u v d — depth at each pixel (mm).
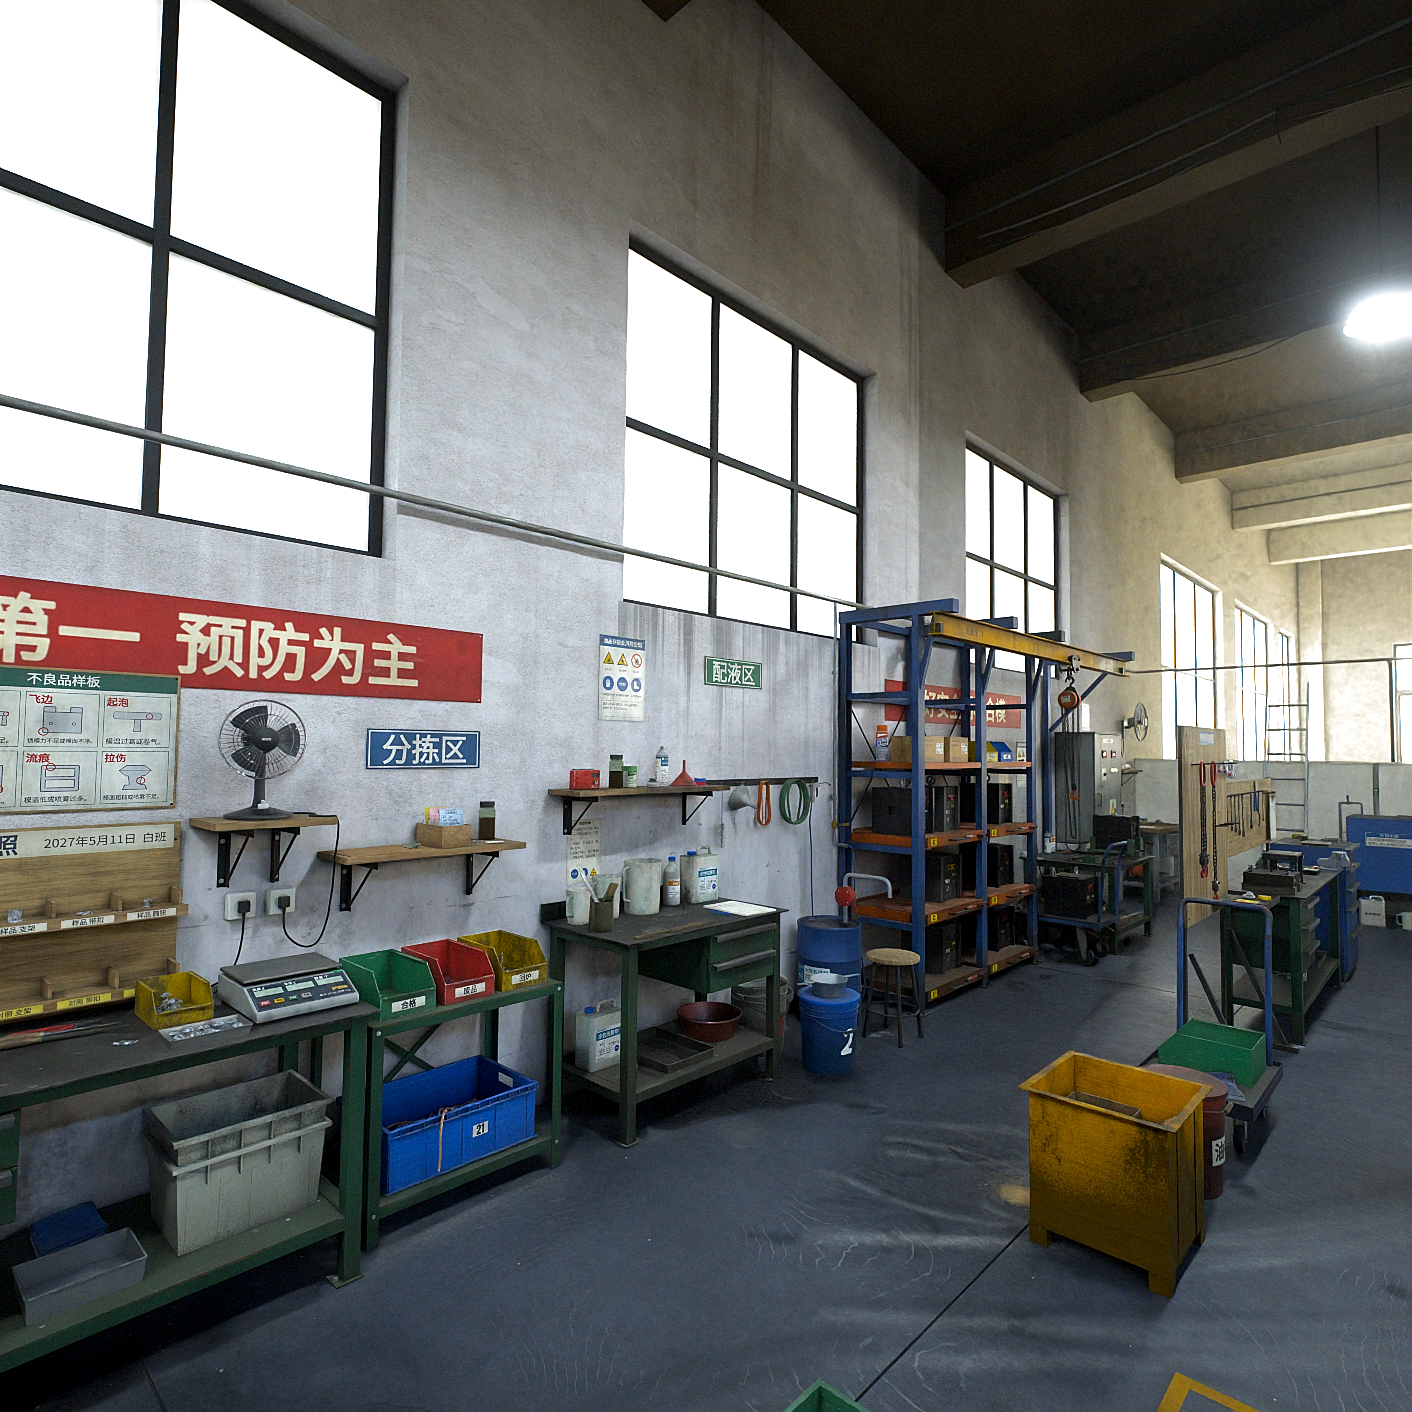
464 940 3276
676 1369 2156
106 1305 2083
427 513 3411
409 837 3321
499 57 3719
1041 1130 2729
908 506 6294
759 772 4929
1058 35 5303
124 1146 2607
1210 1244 2731
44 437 2622
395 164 3455
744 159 4964
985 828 5769
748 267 4967
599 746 4044
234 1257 2283
